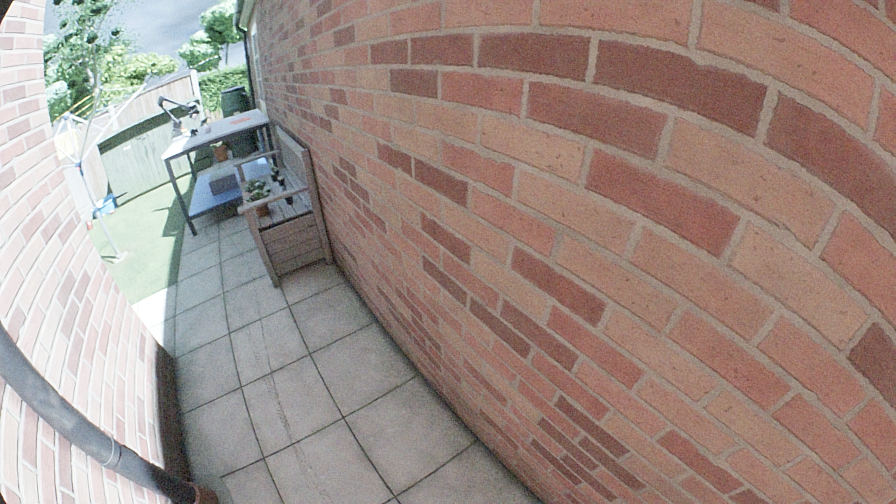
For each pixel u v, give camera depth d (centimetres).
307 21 102.2
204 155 401.3
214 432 105.8
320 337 162.2
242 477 92.1
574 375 57.6
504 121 47.9
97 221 283.5
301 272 206.7
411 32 55.6
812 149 14.9
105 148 254.4
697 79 22.7
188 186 355.1
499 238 61.0
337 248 194.1
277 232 177.2
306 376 141.0
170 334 147.7
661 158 30.4
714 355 31.7
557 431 70.0
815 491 14.0
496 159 53.0
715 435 33.0
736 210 24.9
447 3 44.5
